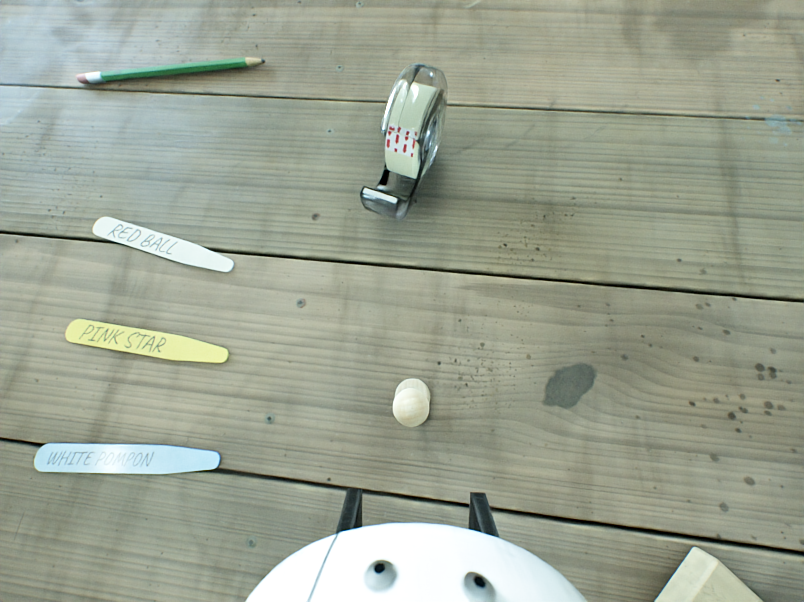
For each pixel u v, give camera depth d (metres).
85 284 0.239
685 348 0.205
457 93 0.269
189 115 0.277
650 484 0.186
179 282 0.236
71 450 0.206
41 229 0.254
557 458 0.192
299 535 0.188
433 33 0.288
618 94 0.260
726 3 0.280
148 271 0.239
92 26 0.314
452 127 0.260
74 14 0.320
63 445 0.207
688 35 0.273
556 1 0.291
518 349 0.210
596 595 0.174
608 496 0.186
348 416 0.205
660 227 0.228
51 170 0.269
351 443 0.200
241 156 0.263
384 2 0.302
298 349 0.218
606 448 0.192
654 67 0.266
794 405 0.193
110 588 0.186
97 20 0.316
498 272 0.226
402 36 0.289
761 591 0.170
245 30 0.302
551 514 0.185
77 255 0.246
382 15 0.298
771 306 0.209
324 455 0.199
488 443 0.196
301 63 0.287
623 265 0.222
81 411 0.214
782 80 0.256
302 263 0.235
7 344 0.230
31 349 0.228
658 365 0.203
